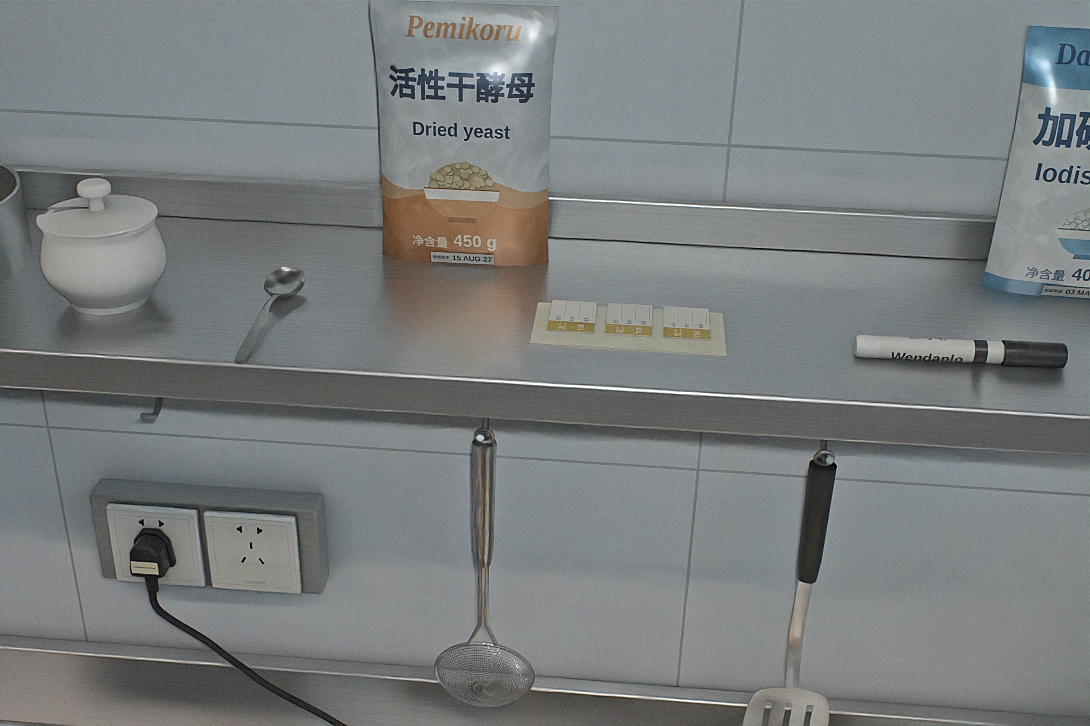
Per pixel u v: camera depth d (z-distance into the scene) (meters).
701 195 1.009
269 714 1.278
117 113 1.019
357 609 1.233
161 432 1.158
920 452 1.100
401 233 0.959
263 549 1.160
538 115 0.914
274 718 1.279
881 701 1.230
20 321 0.862
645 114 0.983
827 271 0.974
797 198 1.003
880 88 0.958
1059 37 0.868
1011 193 0.915
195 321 0.868
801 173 0.994
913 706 1.223
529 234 0.953
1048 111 0.878
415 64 0.899
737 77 0.963
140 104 1.014
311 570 1.178
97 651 1.265
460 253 0.959
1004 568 1.147
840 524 1.141
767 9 0.938
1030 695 1.211
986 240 0.991
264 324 0.867
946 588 1.163
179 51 0.991
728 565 1.172
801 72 0.957
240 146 1.023
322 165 1.025
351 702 1.261
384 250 0.979
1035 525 1.124
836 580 1.169
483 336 0.858
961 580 1.157
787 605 1.187
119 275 0.850
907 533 1.139
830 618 1.190
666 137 0.990
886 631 1.191
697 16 0.945
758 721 1.114
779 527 1.148
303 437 1.147
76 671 1.273
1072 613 1.164
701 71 0.963
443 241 0.956
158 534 1.154
